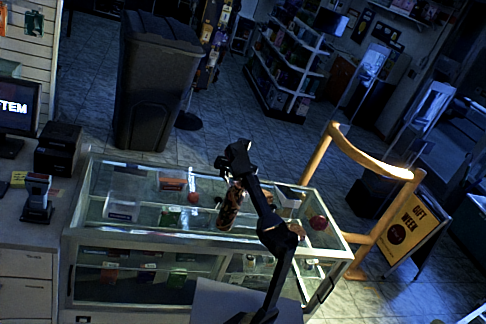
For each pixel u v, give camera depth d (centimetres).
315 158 275.6
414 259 307.9
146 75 271.5
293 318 127.5
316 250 150.5
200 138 387.8
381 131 611.2
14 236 106.1
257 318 102.9
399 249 289.7
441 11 524.1
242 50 771.0
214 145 385.4
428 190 488.8
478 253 355.6
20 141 142.2
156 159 325.1
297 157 432.8
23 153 138.9
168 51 261.3
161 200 280.0
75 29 545.6
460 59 513.0
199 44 277.0
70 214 119.3
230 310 121.3
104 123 346.2
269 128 479.6
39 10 236.7
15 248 105.2
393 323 253.9
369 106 608.2
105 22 628.7
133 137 312.3
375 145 570.5
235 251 133.6
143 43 250.7
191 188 306.2
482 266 348.7
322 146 269.8
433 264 337.3
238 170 102.6
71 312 134.9
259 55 608.6
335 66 694.7
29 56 253.1
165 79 279.4
